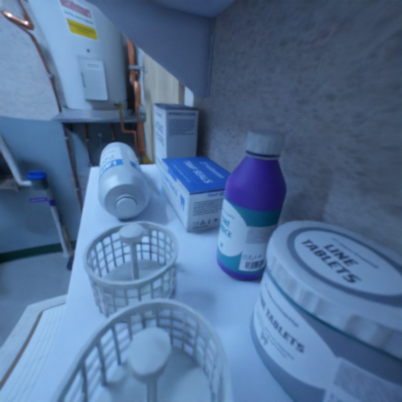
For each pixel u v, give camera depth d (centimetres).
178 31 37.7
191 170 37.0
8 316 153.9
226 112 38.0
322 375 13.7
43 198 179.3
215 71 40.1
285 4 24.2
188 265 26.4
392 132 16.2
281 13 24.6
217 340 13.2
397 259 14.7
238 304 22.1
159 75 75.5
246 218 20.8
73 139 167.4
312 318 12.5
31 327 62.3
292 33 23.3
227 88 36.8
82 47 113.5
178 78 41.1
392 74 16.4
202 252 28.7
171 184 37.1
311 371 14.0
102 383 15.4
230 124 37.2
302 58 22.2
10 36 137.9
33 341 59.1
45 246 199.0
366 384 12.9
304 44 22.0
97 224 32.9
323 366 13.4
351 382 13.1
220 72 38.4
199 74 42.1
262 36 27.4
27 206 178.0
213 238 31.5
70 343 18.1
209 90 43.2
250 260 23.0
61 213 190.5
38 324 62.3
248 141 19.8
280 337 14.9
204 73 42.3
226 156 39.7
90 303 21.1
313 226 17.6
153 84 87.2
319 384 14.1
